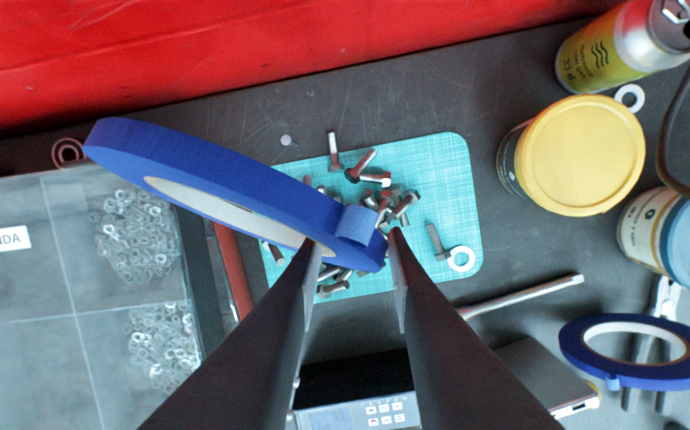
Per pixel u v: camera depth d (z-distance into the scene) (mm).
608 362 312
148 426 57
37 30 199
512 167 325
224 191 93
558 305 394
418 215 383
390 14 267
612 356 401
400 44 337
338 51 324
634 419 411
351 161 376
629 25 258
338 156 367
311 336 408
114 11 195
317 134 375
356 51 333
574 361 330
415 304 91
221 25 234
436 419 63
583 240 383
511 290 393
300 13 238
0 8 174
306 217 94
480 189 379
